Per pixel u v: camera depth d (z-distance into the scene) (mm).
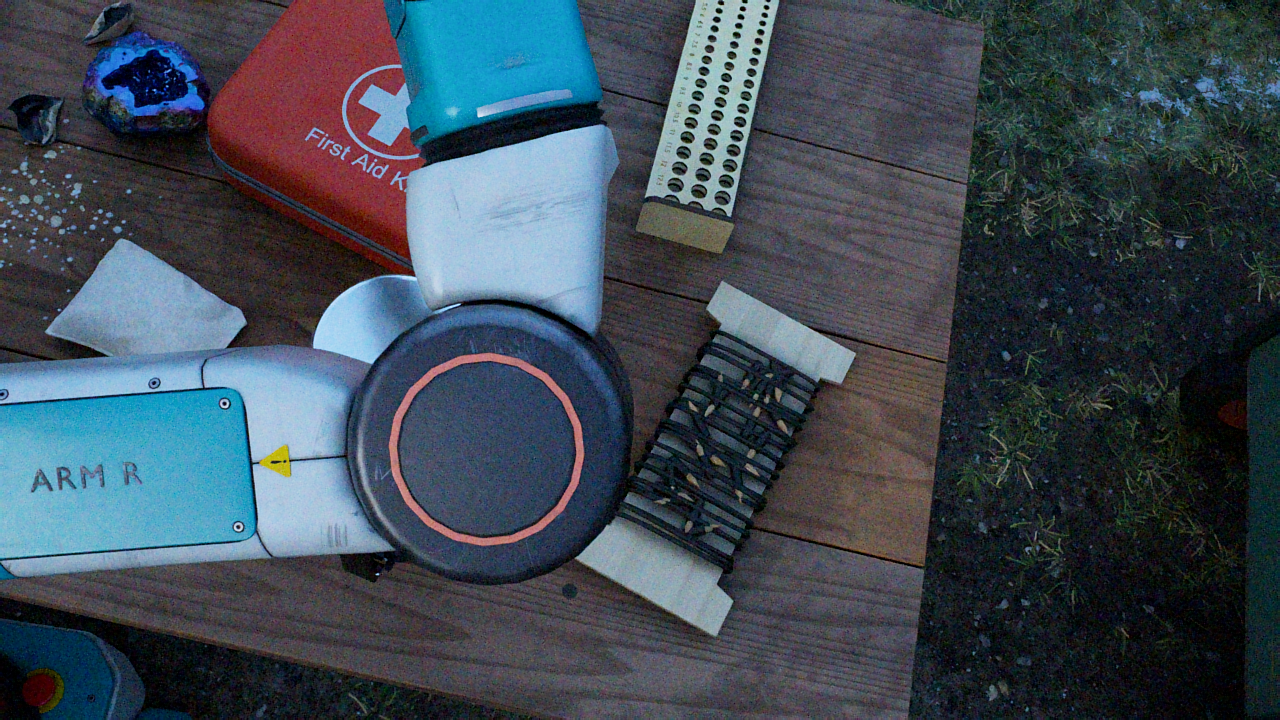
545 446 417
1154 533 1855
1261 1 2283
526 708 889
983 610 1770
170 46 990
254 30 1058
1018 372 1920
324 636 885
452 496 419
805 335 1014
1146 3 2238
